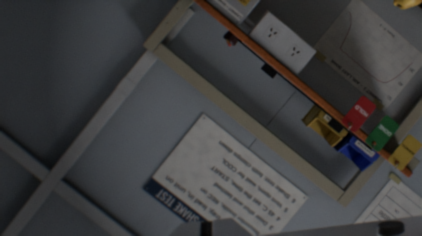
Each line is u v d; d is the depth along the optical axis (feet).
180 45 8.850
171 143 8.940
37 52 8.616
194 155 8.979
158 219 9.001
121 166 8.880
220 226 0.921
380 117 9.114
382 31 9.016
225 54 8.935
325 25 8.916
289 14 8.844
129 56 8.776
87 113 8.765
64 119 8.732
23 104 8.646
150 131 8.891
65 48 8.659
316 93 7.972
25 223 8.683
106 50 8.731
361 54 9.006
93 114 8.776
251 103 9.033
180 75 8.652
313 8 8.877
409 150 8.090
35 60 8.621
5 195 8.709
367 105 7.978
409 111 9.118
